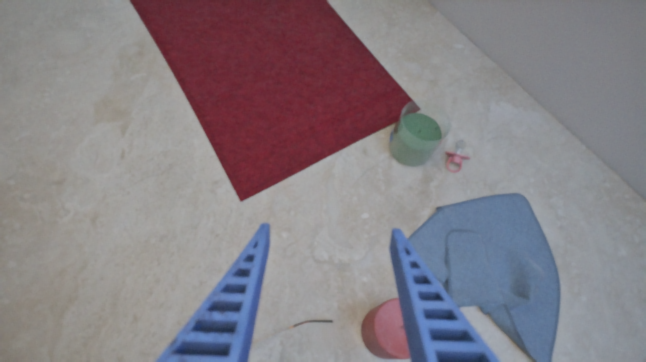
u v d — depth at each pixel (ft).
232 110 2.217
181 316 1.694
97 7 2.512
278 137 2.161
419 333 0.407
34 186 1.906
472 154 2.251
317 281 1.822
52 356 1.577
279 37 2.524
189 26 2.492
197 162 2.055
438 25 2.748
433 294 0.464
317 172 2.096
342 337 1.717
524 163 2.257
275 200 1.995
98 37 2.394
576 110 2.304
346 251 1.904
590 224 2.108
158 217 1.893
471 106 2.423
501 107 2.443
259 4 2.652
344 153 2.170
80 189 1.922
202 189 1.985
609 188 2.232
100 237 1.821
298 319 1.735
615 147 2.215
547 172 2.243
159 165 2.025
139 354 1.610
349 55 2.509
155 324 1.669
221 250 1.847
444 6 2.756
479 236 1.961
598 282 1.955
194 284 1.762
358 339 1.720
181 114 2.187
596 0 1.933
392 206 2.044
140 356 1.607
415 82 2.472
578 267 1.983
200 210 1.931
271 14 2.617
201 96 2.242
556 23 2.153
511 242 2.005
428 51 2.616
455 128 2.329
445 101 2.422
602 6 1.924
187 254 1.823
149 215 1.894
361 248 1.919
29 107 2.113
